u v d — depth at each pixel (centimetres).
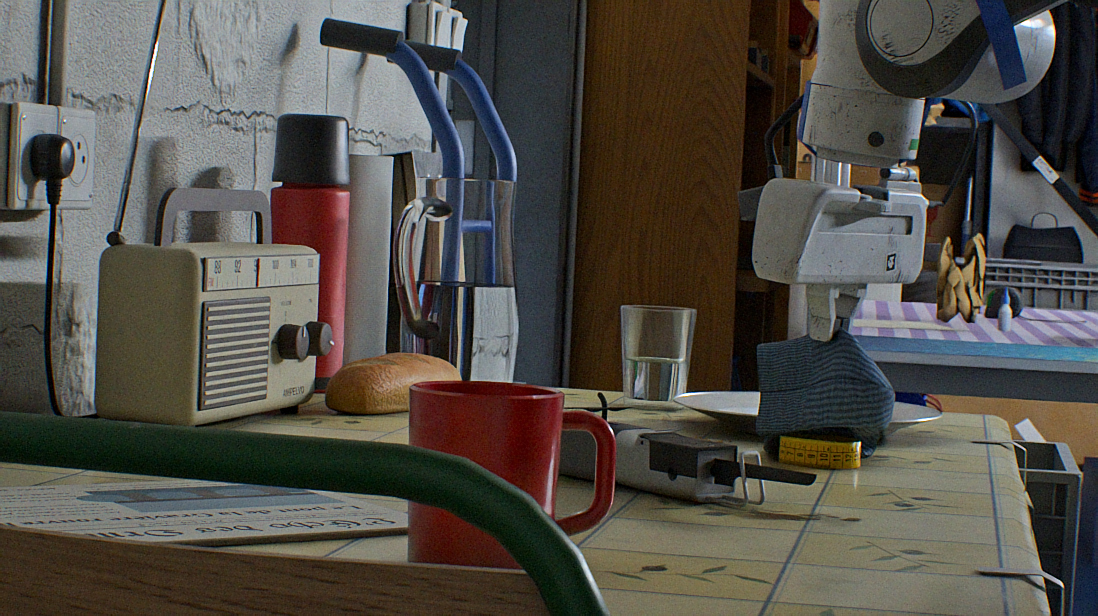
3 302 166.3
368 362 187.8
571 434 148.7
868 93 156.9
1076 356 349.5
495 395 107.2
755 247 156.0
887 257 164.6
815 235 155.8
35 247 171.7
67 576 86.1
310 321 181.4
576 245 408.0
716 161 402.2
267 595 84.2
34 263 171.7
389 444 83.0
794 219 154.2
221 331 164.8
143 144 193.4
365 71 263.9
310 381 182.8
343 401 183.2
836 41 158.3
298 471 83.1
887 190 163.7
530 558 81.5
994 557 122.8
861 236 161.0
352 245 210.7
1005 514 140.7
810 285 161.4
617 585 108.7
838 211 157.6
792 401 163.7
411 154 273.7
